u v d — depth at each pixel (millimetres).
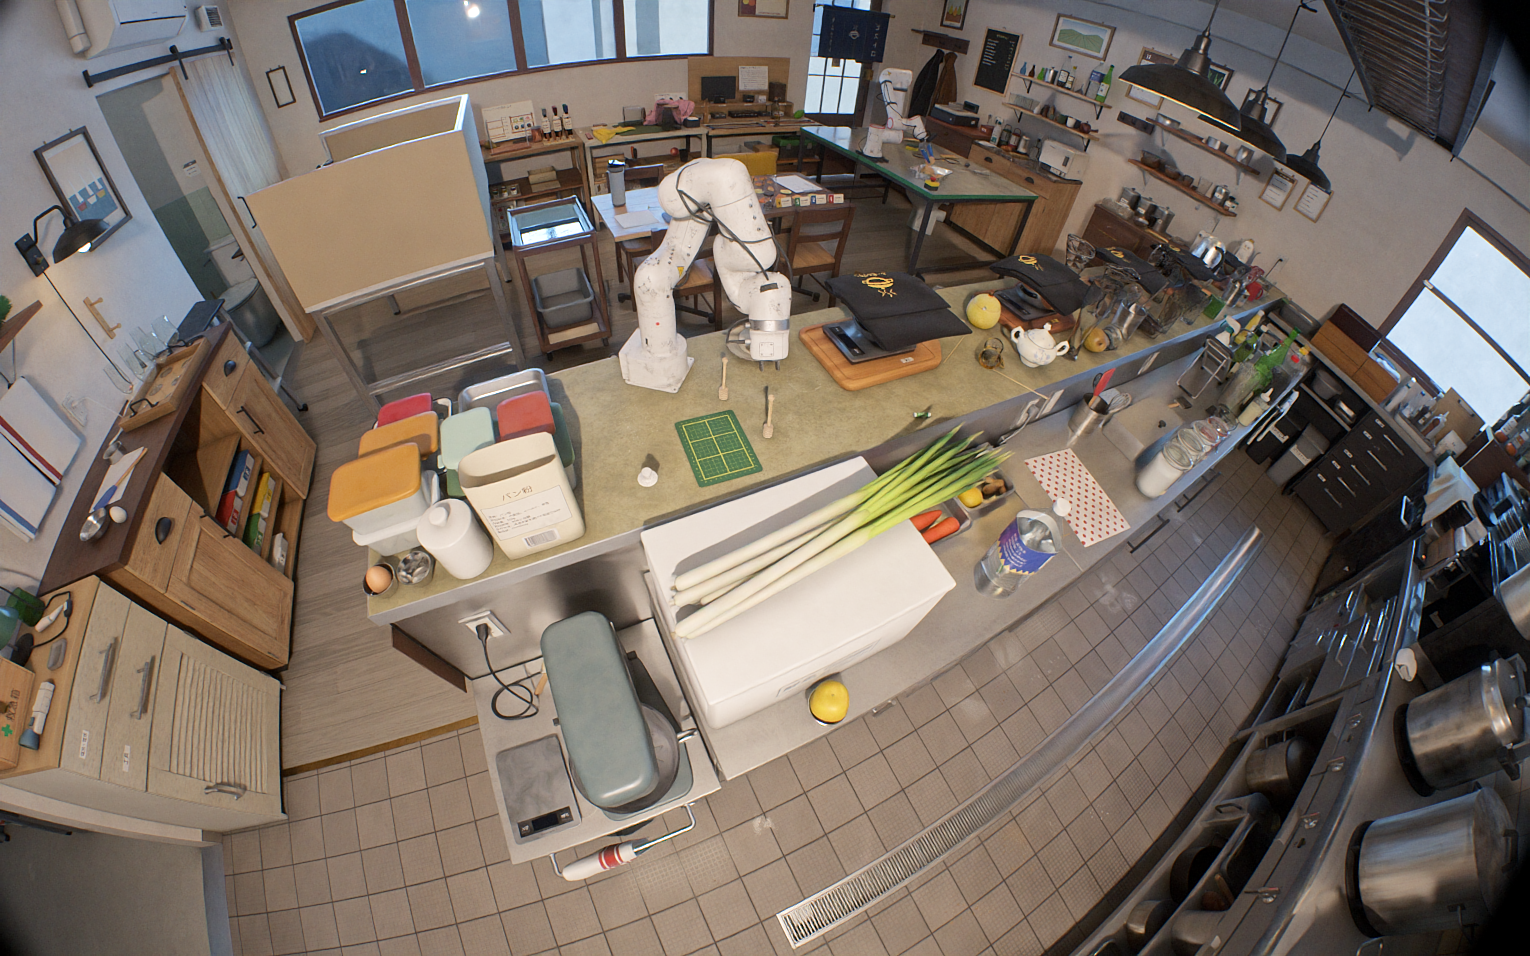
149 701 764
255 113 2126
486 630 865
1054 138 3279
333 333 1883
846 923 1111
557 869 811
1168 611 1776
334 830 1126
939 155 3454
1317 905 453
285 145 2559
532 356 2707
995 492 1176
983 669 1641
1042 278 1280
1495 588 511
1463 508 902
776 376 1117
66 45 593
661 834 1272
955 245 4054
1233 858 819
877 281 1165
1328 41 1121
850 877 1200
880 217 4340
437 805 1247
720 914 1126
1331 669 1091
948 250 3960
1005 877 1170
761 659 645
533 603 909
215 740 950
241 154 1996
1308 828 625
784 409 1047
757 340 879
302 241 1523
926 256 3827
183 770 784
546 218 2375
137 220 1208
